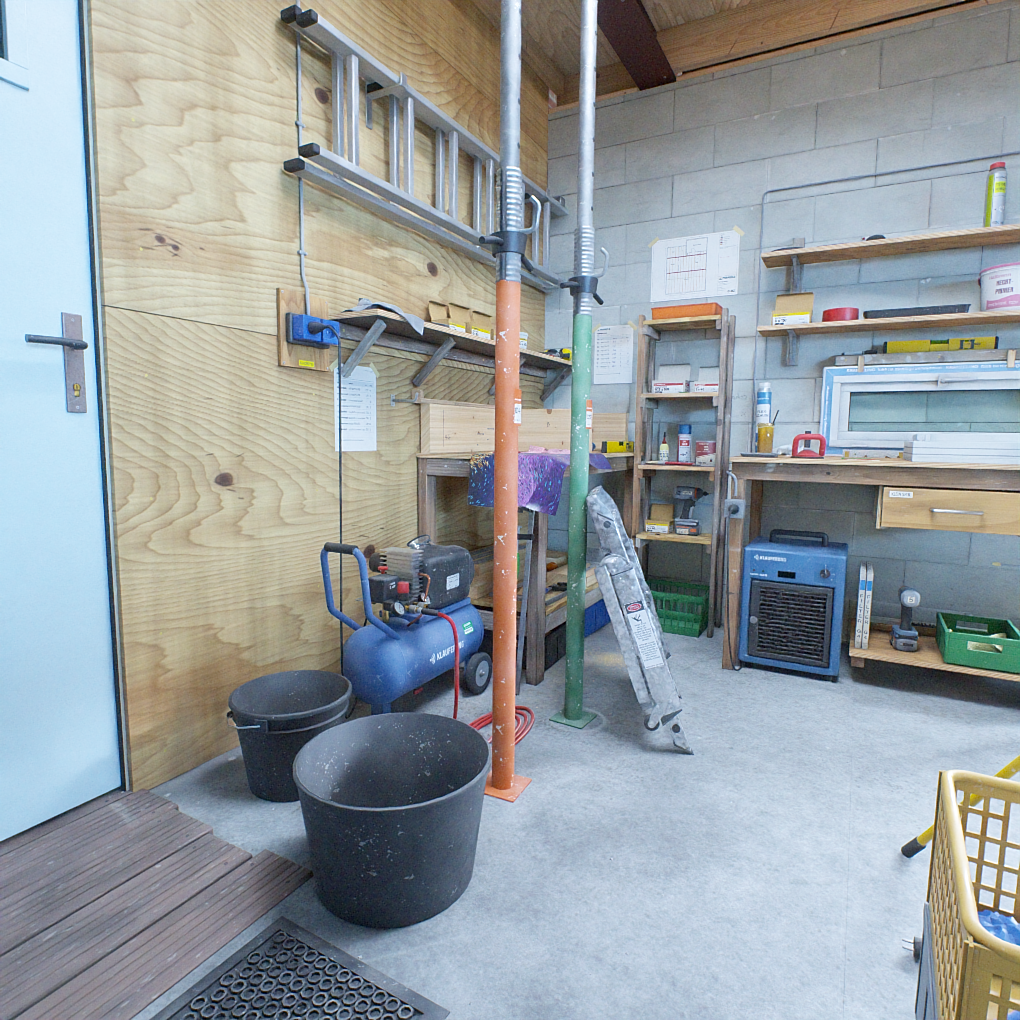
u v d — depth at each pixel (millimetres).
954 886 769
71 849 1377
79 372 1459
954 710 2190
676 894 1292
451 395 2741
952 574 2686
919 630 2571
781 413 2953
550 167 3390
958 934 703
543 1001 1041
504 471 1571
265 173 1836
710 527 3157
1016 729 2046
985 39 2467
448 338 2382
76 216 1437
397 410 2429
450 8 2558
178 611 1685
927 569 2728
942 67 2541
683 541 2993
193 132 1634
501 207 1512
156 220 1565
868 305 2744
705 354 3093
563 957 1131
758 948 1154
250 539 1873
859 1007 1032
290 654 2036
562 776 1743
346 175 1976
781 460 2377
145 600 1603
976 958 630
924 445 2162
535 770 1773
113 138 1463
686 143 3045
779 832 1500
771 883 1326
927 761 1838
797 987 1071
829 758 1853
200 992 1038
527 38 3026
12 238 1331
